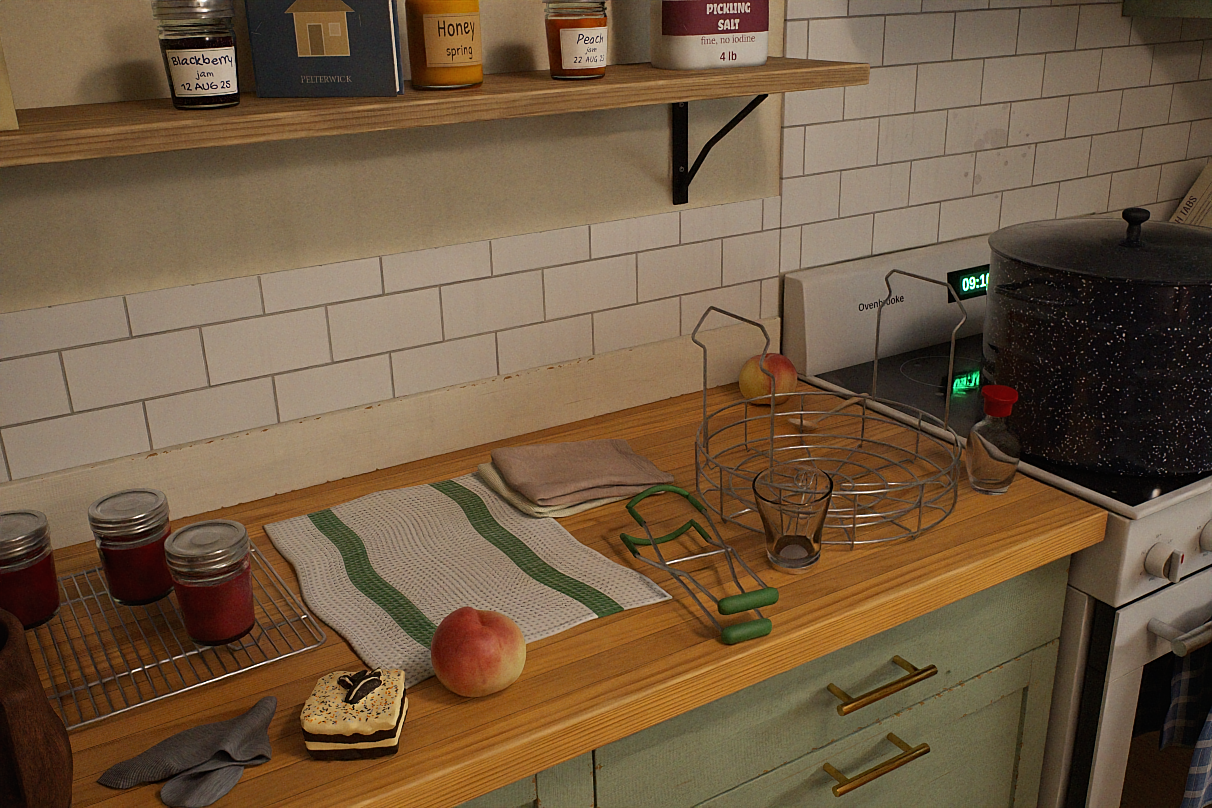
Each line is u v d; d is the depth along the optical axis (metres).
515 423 1.572
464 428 1.532
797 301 1.739
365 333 1.429
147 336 1.291
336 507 1.375
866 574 1.195
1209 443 1.366
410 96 1.167
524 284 1.528
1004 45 1.866
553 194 1.518
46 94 1.172
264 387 1.381
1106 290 1.316
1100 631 1.392
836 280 1.752
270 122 1.054
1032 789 1.494
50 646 1.106
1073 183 2.062
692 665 1.047
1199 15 1.885
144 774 0.903
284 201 1.333
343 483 1.447
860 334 1.796
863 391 1.689
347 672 0.981
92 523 1.104
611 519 1.332
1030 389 1.418
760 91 1.336
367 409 1.448
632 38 1.511
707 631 1.100
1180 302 1.295
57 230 1.215
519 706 0.995
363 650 1.077
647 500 1.377
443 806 0.926
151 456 1.322
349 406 1.447
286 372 1.390
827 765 1.238
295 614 1.150
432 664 0.998
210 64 1.077
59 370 1.252
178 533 1.064
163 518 1.128
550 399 1.591
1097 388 1.357
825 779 1.252
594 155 1.533
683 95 1.282
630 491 1.364
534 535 1.293
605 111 1.522
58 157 0.970
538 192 1.505
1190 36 2.118
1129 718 1.437
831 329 1.763
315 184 1.346
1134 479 1.378
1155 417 1.346
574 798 1.058
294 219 1.346
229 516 1.366
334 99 1.159
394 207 1.406
